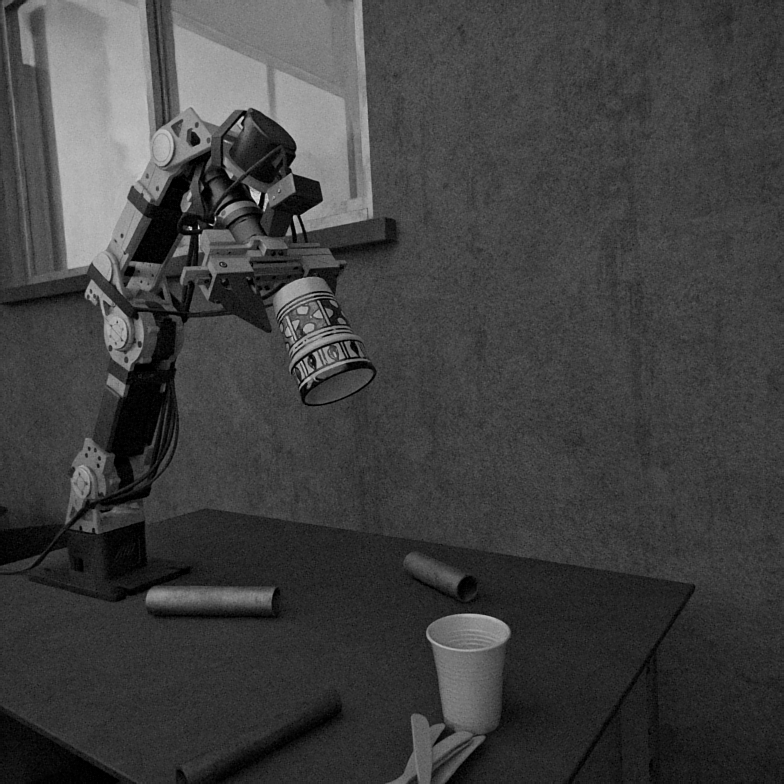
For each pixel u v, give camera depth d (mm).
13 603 885
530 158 976
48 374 1841
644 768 813
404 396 1145
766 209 809
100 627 788
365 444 1205
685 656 909
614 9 892
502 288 1020
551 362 984
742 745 877
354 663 662
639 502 926
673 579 909
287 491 1334
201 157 792
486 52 1003
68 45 2048
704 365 863
